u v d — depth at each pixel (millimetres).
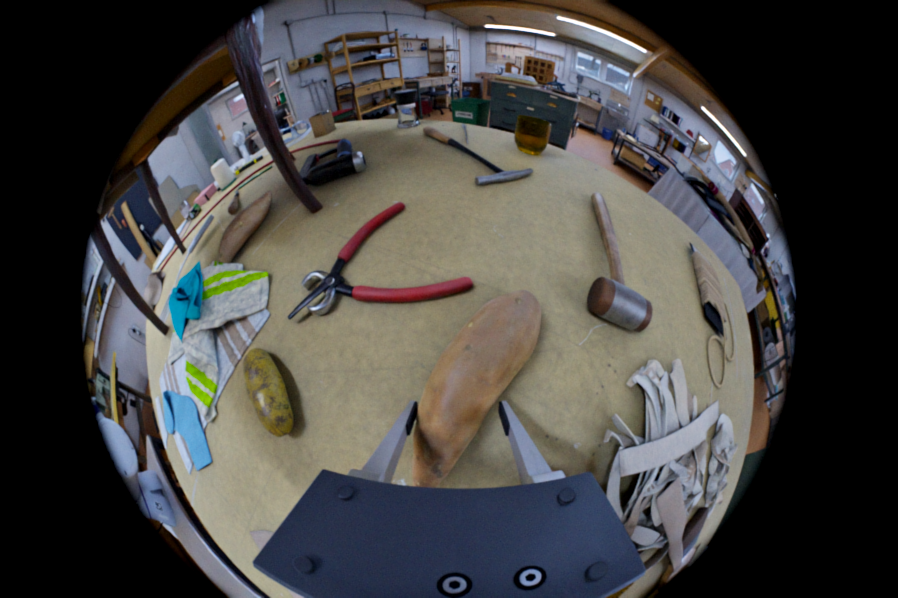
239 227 266
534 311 169
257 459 148
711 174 1366
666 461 93
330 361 200
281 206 347
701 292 204
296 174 250
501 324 154
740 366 125
